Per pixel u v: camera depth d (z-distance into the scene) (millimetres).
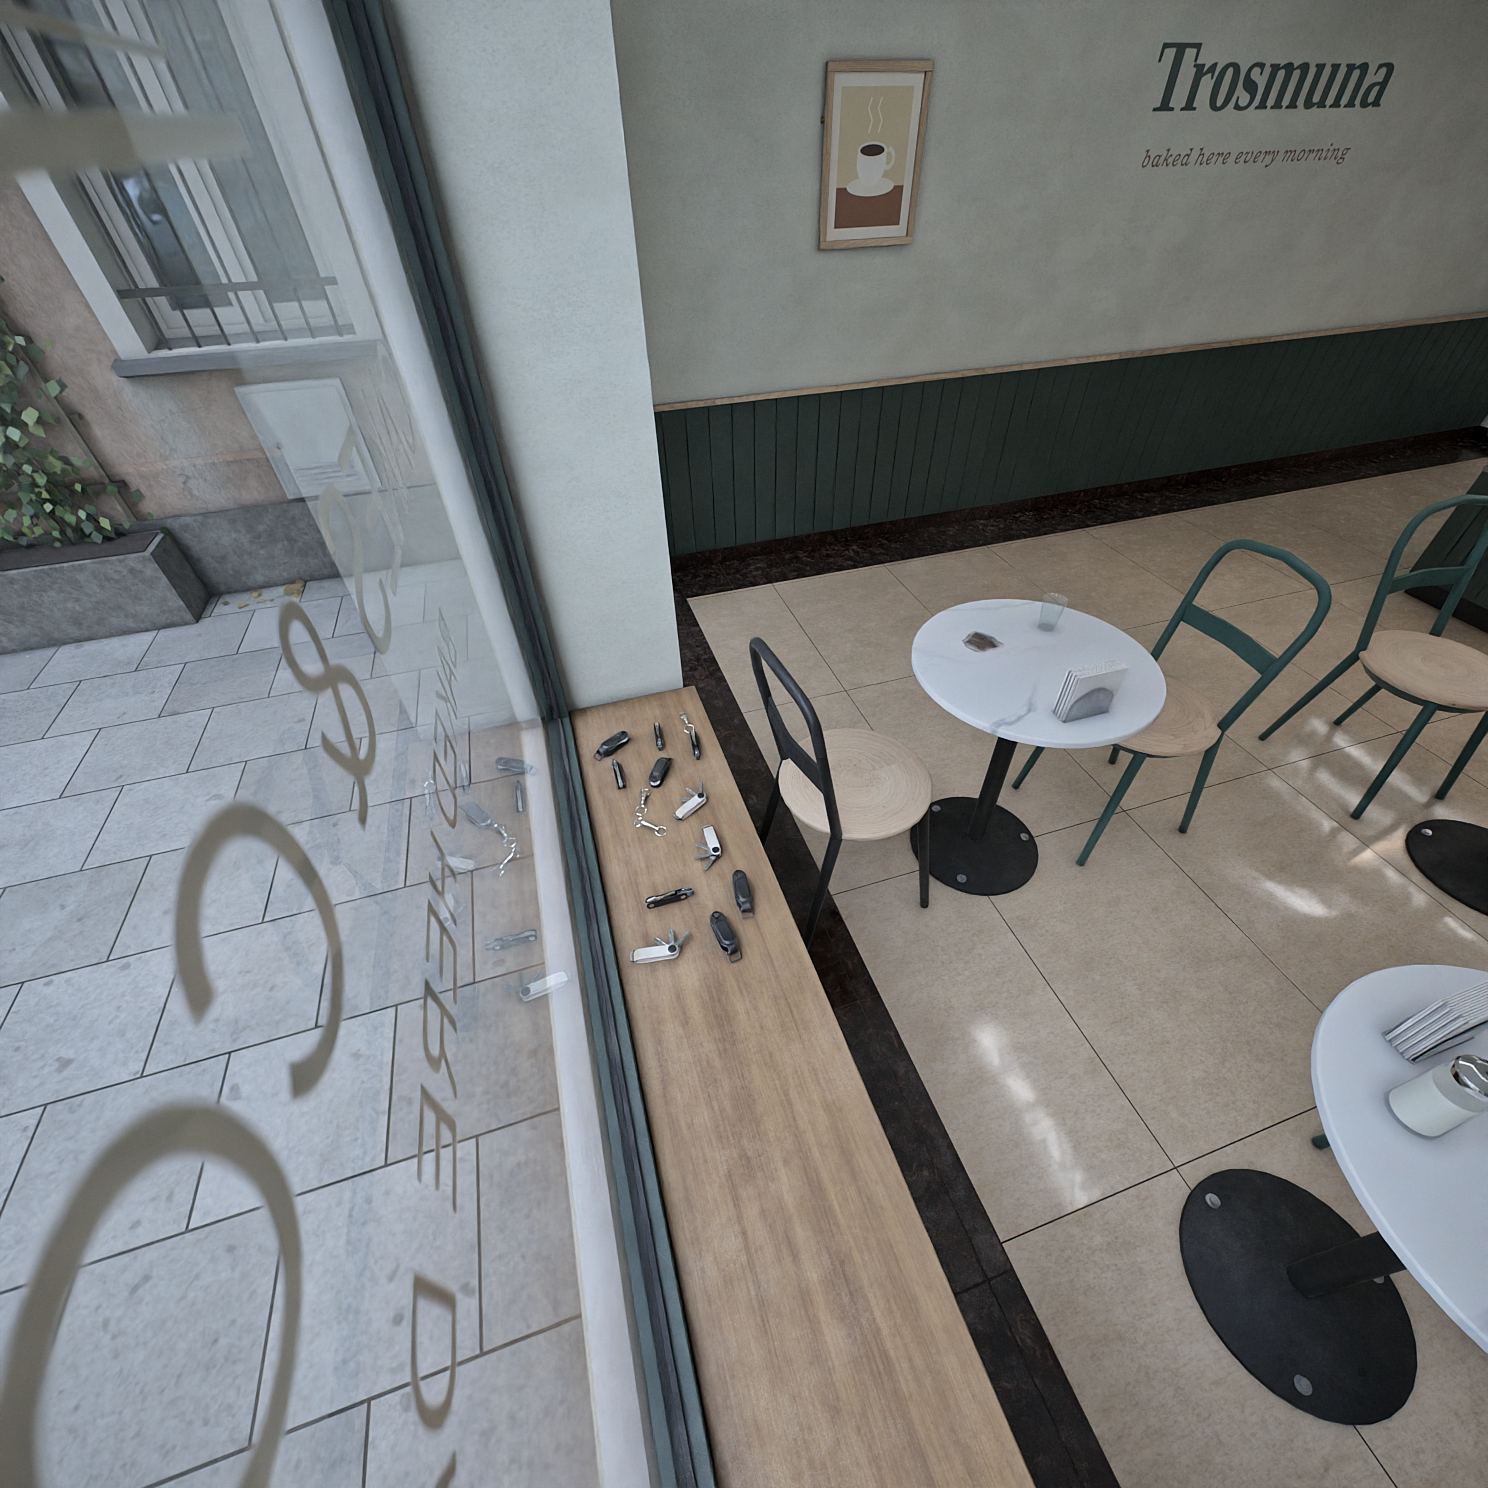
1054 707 1495
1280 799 2270
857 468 3444
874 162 2619
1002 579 3381
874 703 2677
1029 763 2233
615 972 1194
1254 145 3023
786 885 2045
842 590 3326
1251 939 1887
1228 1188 1435
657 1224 919
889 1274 895
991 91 2596
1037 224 2959
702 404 3003
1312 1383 1211
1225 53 2753
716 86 2345
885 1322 859
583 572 1531
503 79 989
